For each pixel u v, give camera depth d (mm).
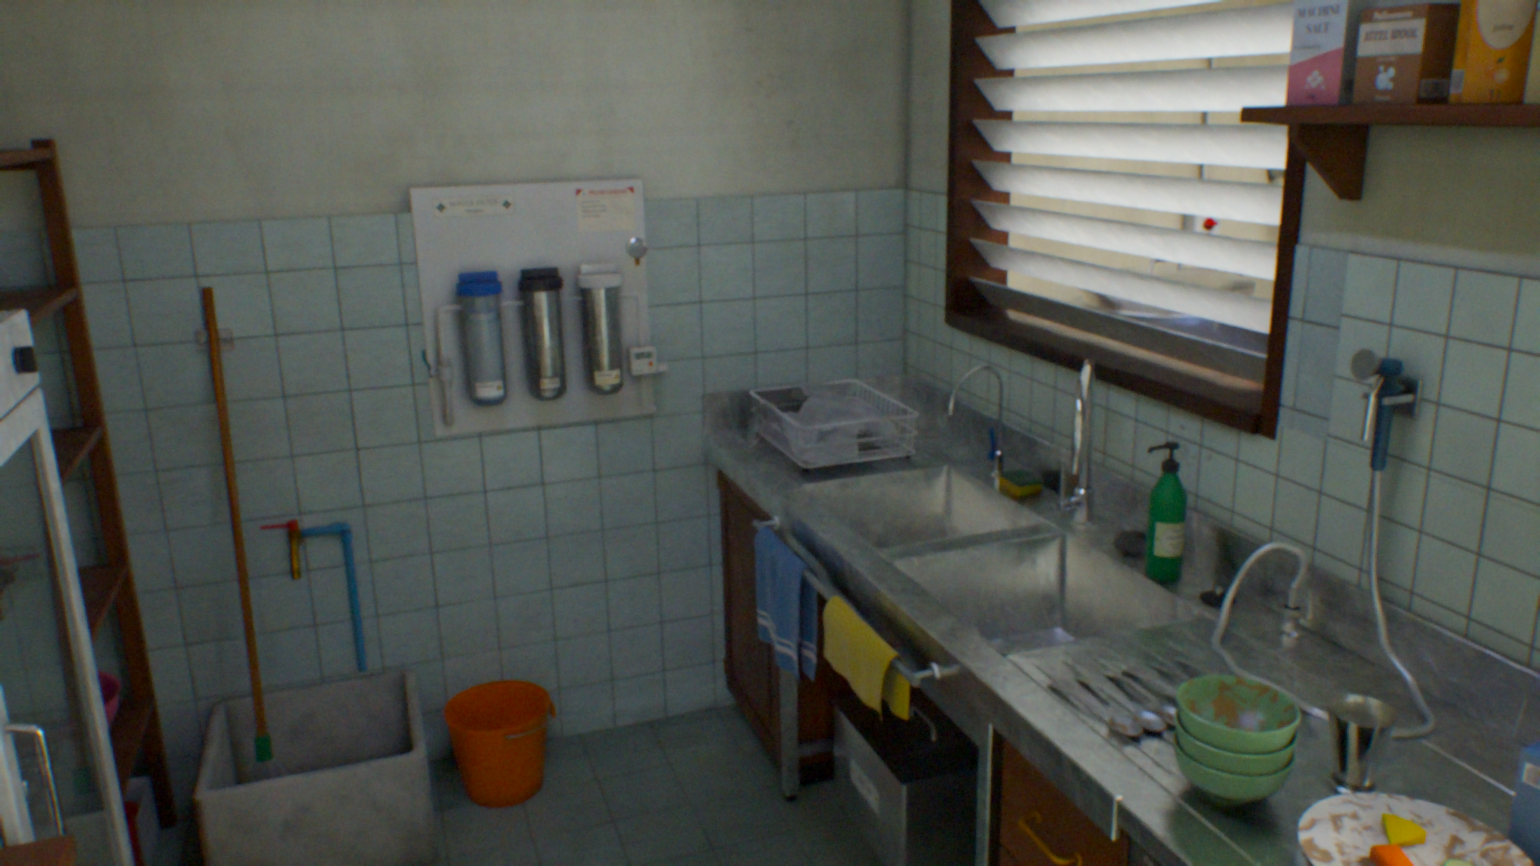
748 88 3089
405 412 2996
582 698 3362
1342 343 1883
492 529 3149
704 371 3239
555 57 2908
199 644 2969
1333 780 1557
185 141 2685
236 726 3022
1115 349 2610
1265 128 2053
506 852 2861
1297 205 1937
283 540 2974
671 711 3469
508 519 3157
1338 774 1546
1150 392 2336
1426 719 1694
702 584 3400
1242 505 2144
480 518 3131
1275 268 1997
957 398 3144
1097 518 2552
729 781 3139
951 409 2635
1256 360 2149
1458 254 1674
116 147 2642
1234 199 2181
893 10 3168
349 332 2902
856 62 3170
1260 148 2114
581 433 3166
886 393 3436
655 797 3074
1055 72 3375
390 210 2869
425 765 2754
